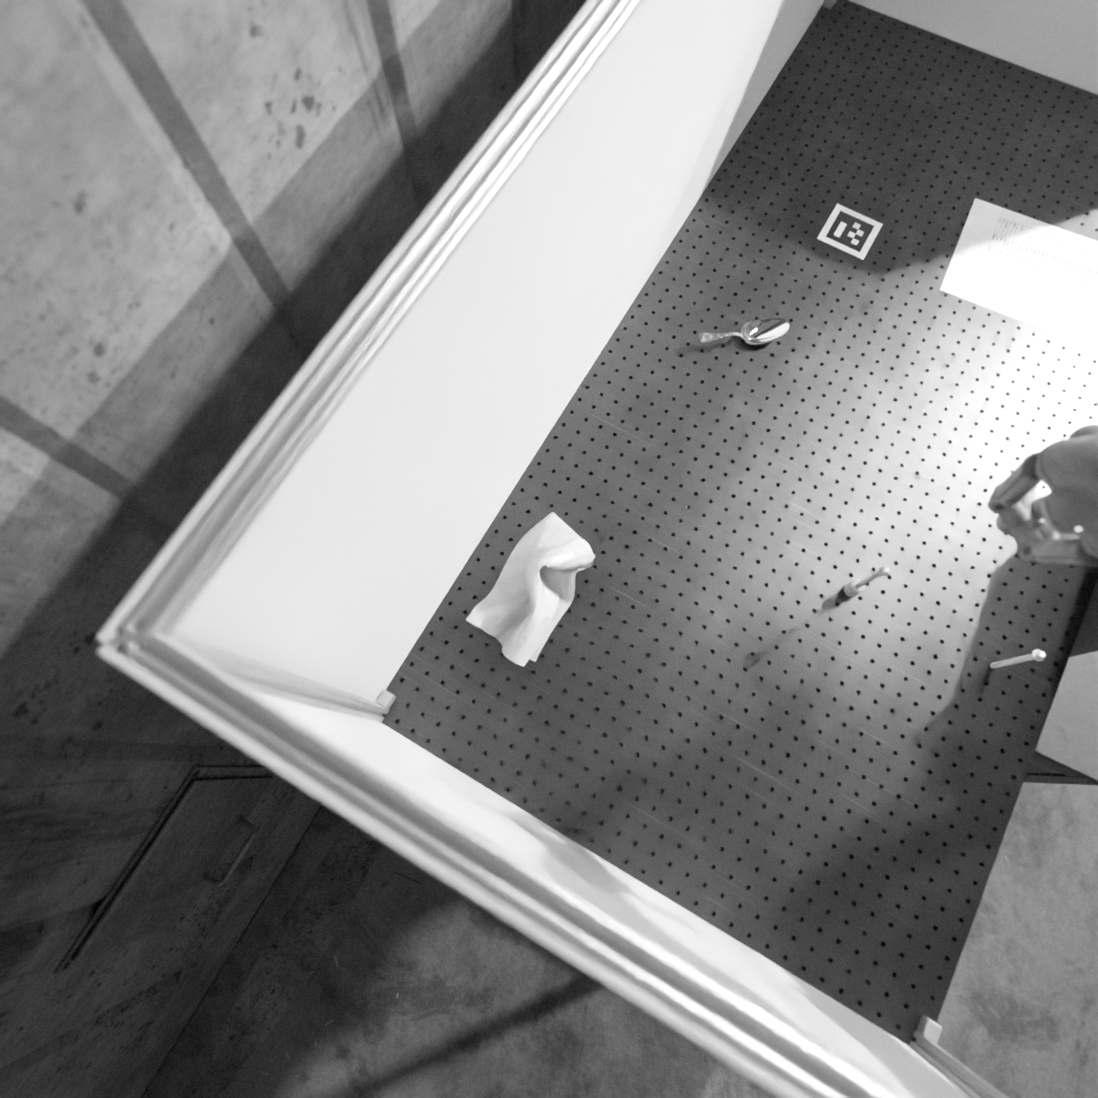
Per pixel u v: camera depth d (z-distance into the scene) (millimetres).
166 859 956
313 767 363
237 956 1474
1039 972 1460
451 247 473
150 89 444
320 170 606
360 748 577
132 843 870
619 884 707
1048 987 1452
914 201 1165
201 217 519
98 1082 1154
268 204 571
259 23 485
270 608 535
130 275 488
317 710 652
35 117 389
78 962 864
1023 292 1112
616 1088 1402
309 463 484
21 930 759
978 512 1003
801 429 1043
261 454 416
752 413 1050
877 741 916
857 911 852
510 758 907
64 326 462
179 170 488
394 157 689
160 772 850
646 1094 1399
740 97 1077
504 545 991
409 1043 1426
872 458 1029
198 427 623
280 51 511
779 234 1146
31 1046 891
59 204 422
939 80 1242
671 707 925
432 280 472
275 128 540
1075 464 559
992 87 1236
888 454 1030
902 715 921
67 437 504
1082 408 1052
